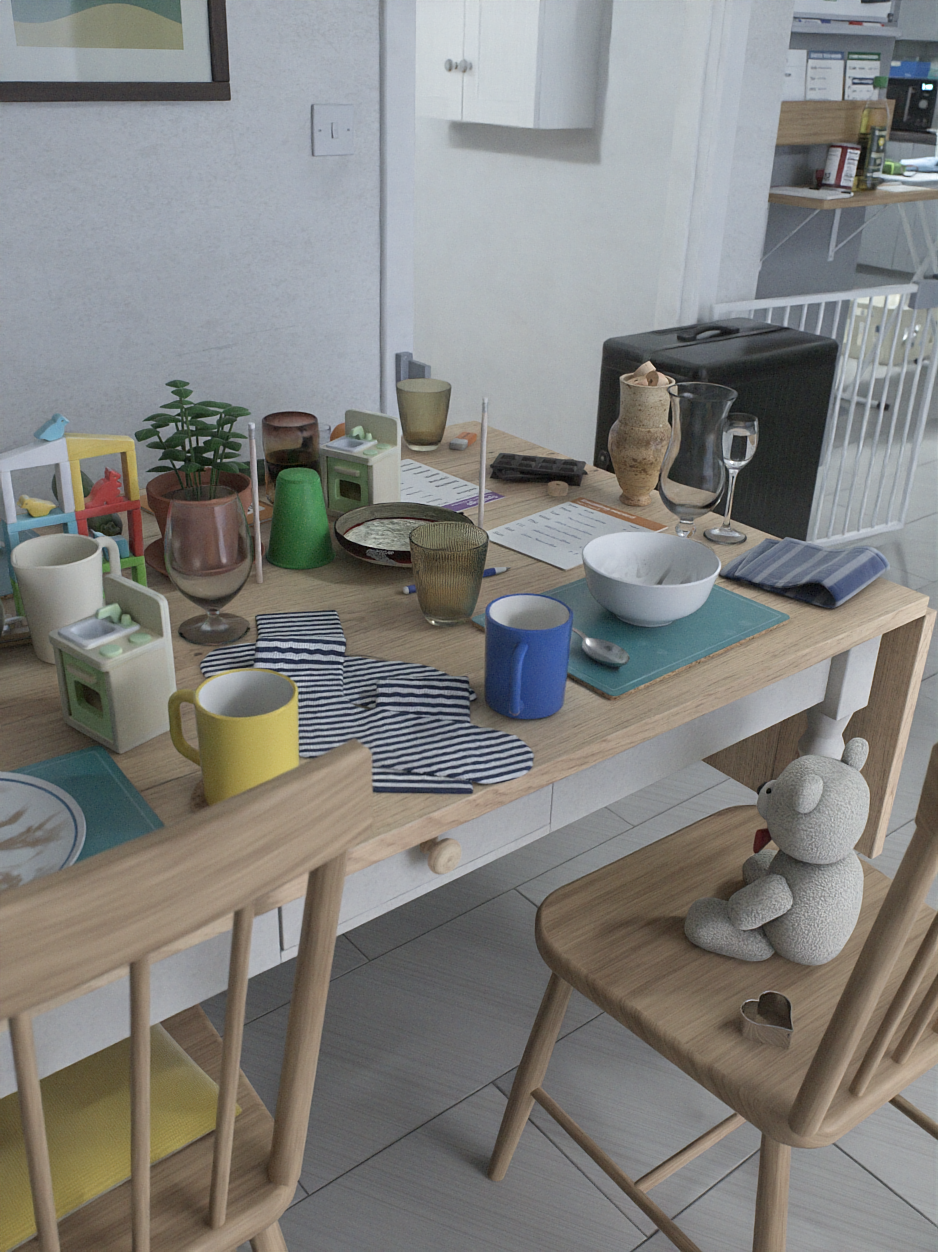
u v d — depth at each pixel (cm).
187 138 195.2
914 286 315.0
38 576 111.5
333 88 208.2
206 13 188.7
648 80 298.7
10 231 183.2
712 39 263.3
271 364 220.7
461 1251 142.4
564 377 351.1
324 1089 163.8
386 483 152.4
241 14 193.3
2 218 181.7
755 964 124.1
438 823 96.9
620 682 115.5
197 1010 116.2
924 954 97.3
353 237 221.8
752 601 133.3
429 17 325.8
